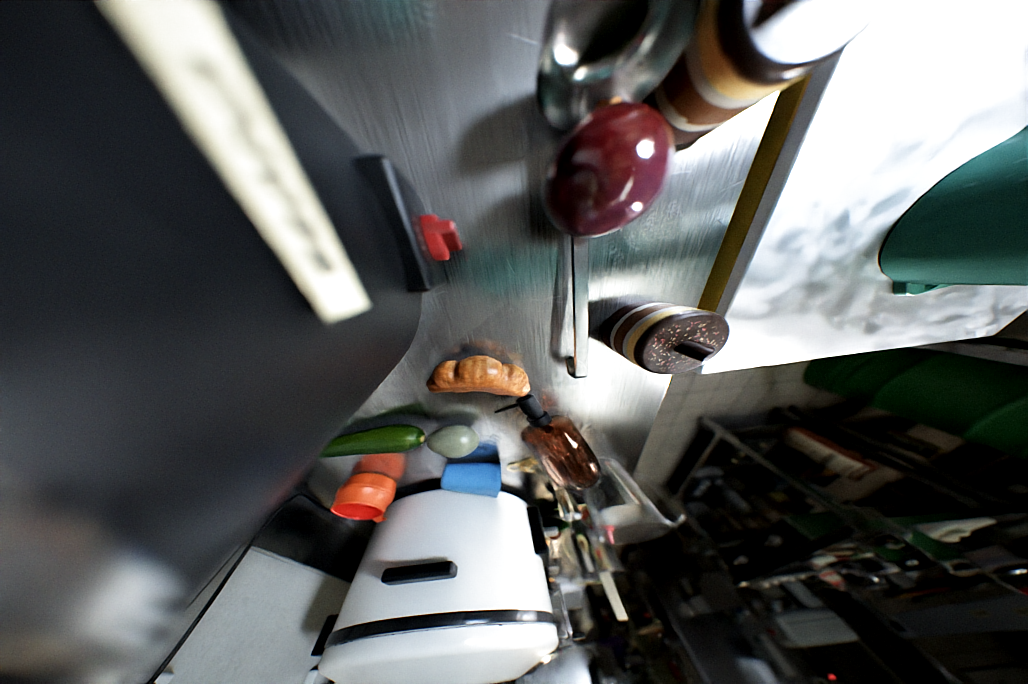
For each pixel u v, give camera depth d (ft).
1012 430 2.933
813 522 3.868
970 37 0.487
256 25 0.439
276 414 0.177
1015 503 3.216
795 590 5.452
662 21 0.405
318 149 0.248
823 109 0.538
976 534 3.410
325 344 0.223
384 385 0.989
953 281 0.718
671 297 0.837
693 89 0.434
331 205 0.240
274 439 0.183
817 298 0.840
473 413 1.134
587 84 0.483
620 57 0.463
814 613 5.051
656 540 11.334
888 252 0.740
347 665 0.870
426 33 0.458
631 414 1.226
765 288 0.802
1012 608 3.208
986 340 3.347
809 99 0.546
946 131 0.578
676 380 4.731
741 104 0.442
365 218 0.313
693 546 6.609
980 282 0.683
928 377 3.467
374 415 1.094
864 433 5.242
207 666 1.002
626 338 0.748
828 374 4.477
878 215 0.685
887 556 3.175
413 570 1.018
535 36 0.470
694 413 5.436
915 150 0.597
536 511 1.563
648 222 0.686
